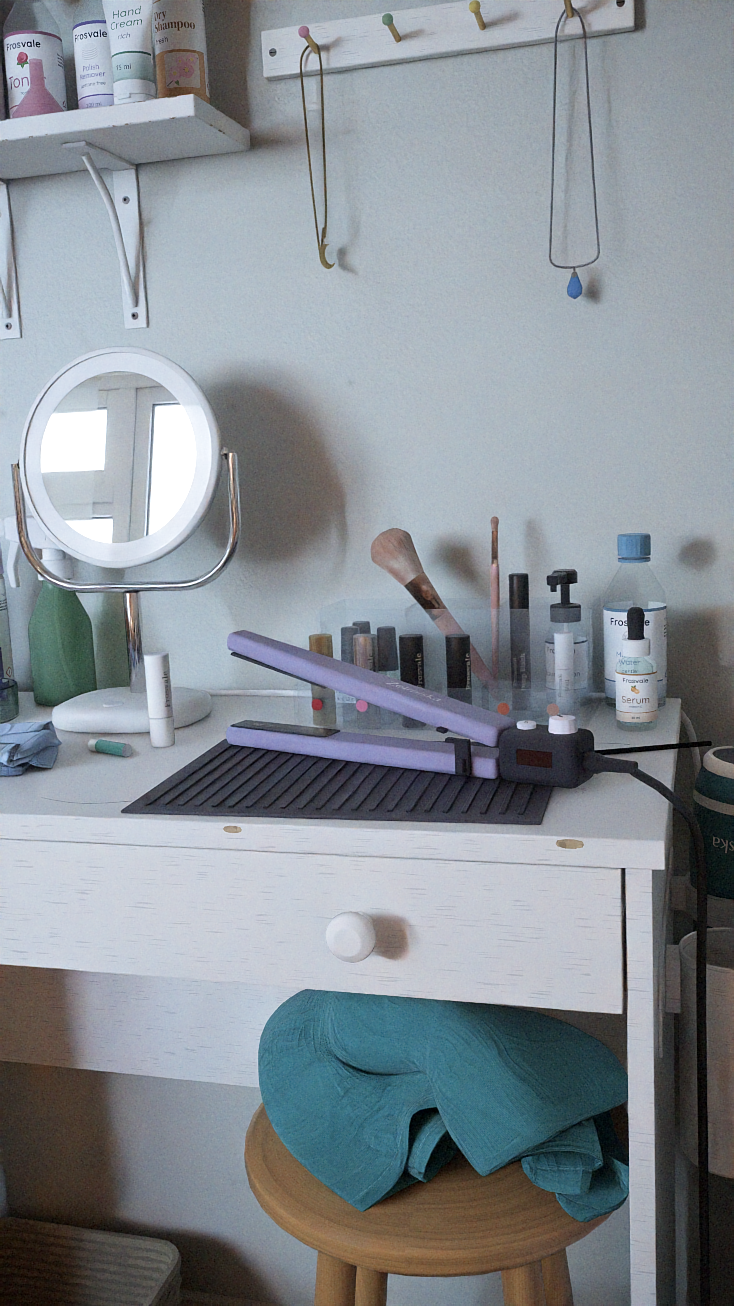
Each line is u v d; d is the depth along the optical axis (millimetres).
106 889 818
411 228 1097
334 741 902
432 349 1110
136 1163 1351
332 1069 929
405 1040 902
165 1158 1339
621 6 1006
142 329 1183
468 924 751
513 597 1022
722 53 1005
